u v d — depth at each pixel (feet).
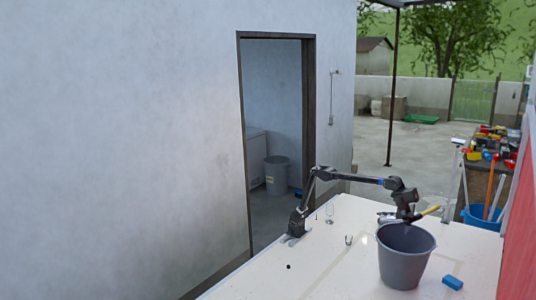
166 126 6.036
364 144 21.796
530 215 3.370
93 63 4.752
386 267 5.199
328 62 10.649
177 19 5.804
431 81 27.464
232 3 6.811
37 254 4.515
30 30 3.984
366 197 14.051
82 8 4.464
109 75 4.989
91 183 5.048
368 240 6.767
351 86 12.446
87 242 5.136
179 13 5.813
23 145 4.167
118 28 4.960
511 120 24.376
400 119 28.538
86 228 5.089
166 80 5.859
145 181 5.866
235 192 7.972
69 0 4.299
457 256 6.036
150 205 6.038
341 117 12.171
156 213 6.178
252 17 7.383
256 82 15.132
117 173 5.391
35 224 4.441
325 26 10.108
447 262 5.887
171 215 6.484
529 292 2.323
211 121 6.935
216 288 5.554
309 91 10.336
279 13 8.150
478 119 25.975
